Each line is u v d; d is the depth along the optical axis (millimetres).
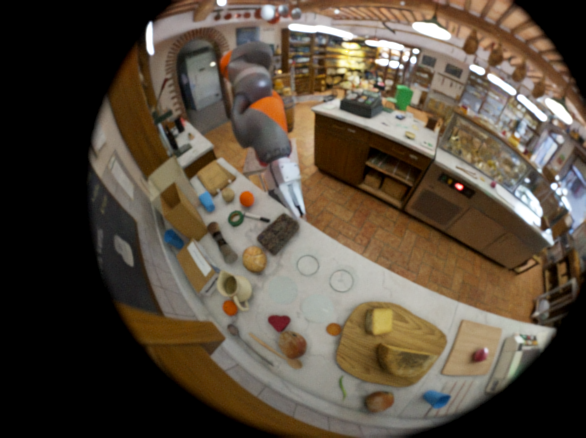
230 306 349
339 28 4047
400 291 502
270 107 362
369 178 1854
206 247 501
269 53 432
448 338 348
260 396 109
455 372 215
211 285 378
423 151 1190
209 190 673
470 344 293
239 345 285
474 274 1339
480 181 1079
